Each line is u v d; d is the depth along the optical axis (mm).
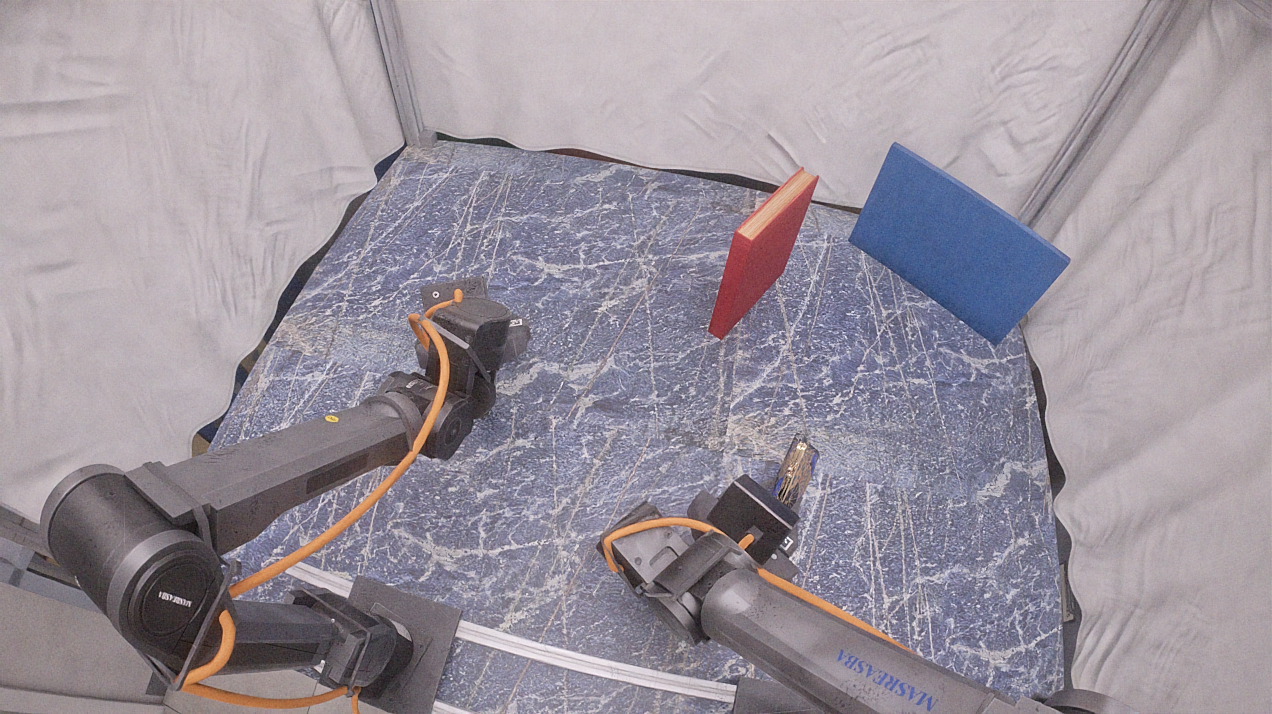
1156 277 566
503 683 559
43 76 331
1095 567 584
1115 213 659
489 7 825
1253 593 332
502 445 717
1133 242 606
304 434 326
